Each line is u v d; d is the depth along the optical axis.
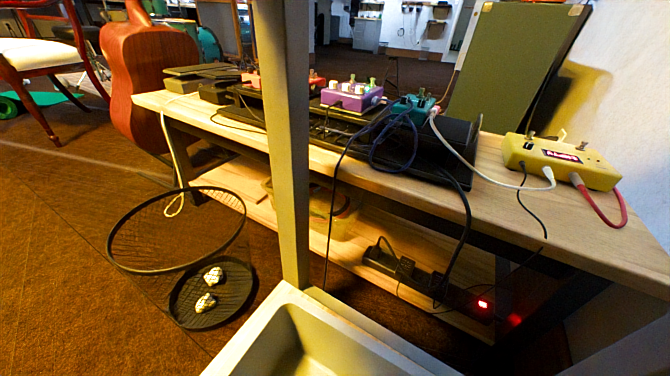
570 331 0.464
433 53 6.009
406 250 0.696
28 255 0.752
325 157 0.471
